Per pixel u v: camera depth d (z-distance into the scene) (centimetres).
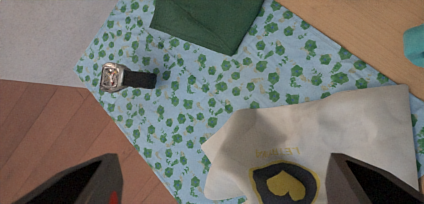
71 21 129.0
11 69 131.0
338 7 52.0
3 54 126.4
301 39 54.2
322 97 51.7
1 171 240.9
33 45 128.7
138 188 179.3
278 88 55.3
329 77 51.5
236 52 59.8
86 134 202.7
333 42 51.7
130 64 72.1
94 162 13.0
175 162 64.1
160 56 68.3
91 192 11.2
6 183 236.7
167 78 66.9
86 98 205.7
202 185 60.7
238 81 59.1
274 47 56.3
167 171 64.8
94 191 11.3
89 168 12.9
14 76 133.2
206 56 62.8
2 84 250.7
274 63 56.1
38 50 130.7
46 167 217.8
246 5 58.3
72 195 12.9
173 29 66.1
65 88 216.0
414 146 45.4
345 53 50.7
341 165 12.6
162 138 66.1
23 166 229.4
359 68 49.5
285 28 55.7
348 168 12.5
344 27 51.2
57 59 136.0
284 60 55.2
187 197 62.1
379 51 48.6
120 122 72.0
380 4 49.1
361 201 10.7
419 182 44.9
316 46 52.9
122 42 73.9
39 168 221.1
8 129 241.9
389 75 47.7
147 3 71.3
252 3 57.7
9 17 119.5
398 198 12.1
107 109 74.3
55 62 136.4
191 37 63.9
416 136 45.4
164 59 67.7
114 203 13.1
